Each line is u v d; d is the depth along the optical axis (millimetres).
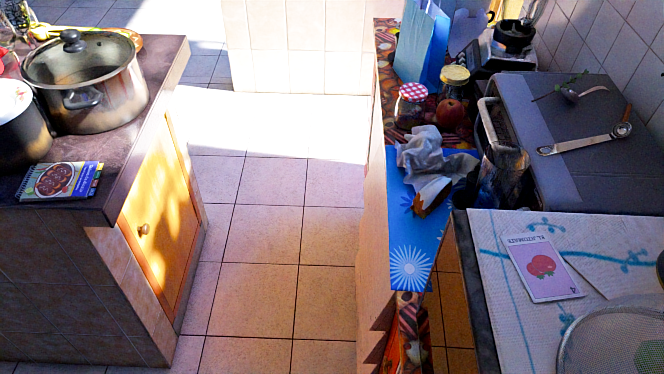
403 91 1040
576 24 1135
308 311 1682
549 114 824
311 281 1769
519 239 514
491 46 1136
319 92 2608
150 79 1201
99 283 1119
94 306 1211
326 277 1782
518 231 524
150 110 1115
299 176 2162
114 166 975
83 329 1321
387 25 1460
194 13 3288
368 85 2562
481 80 1088
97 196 915
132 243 1200
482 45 1170
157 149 1355
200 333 1618
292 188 2108
